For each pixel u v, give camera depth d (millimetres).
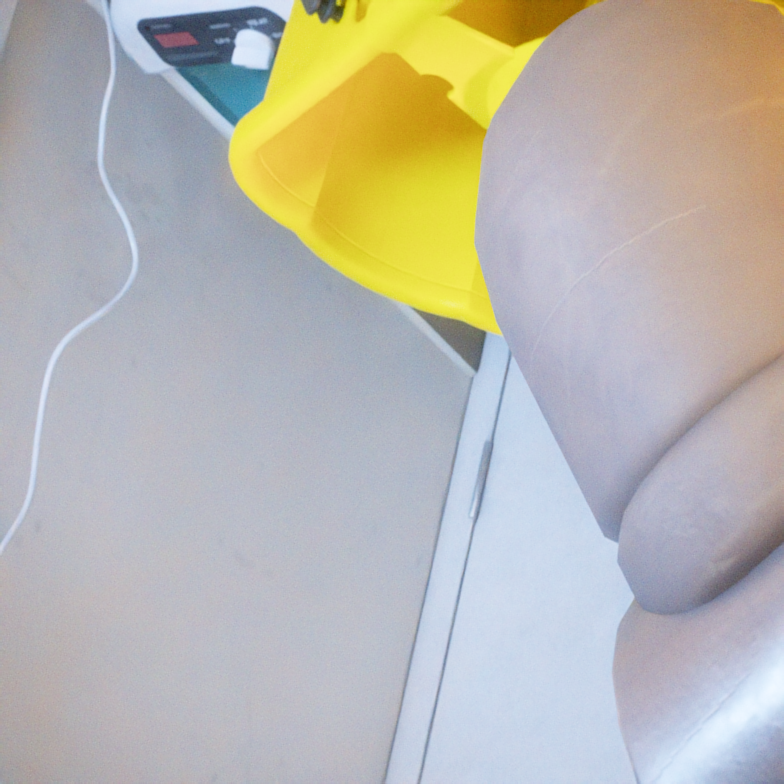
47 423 2069
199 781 2264
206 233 2263
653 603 91
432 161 1643
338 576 2466
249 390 2327
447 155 1646
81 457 2109
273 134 1449
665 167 89
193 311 2247
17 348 2034
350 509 2484
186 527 2242
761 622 85
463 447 2662
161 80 2201
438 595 2600
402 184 1633
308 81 1375
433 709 2547
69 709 2099
